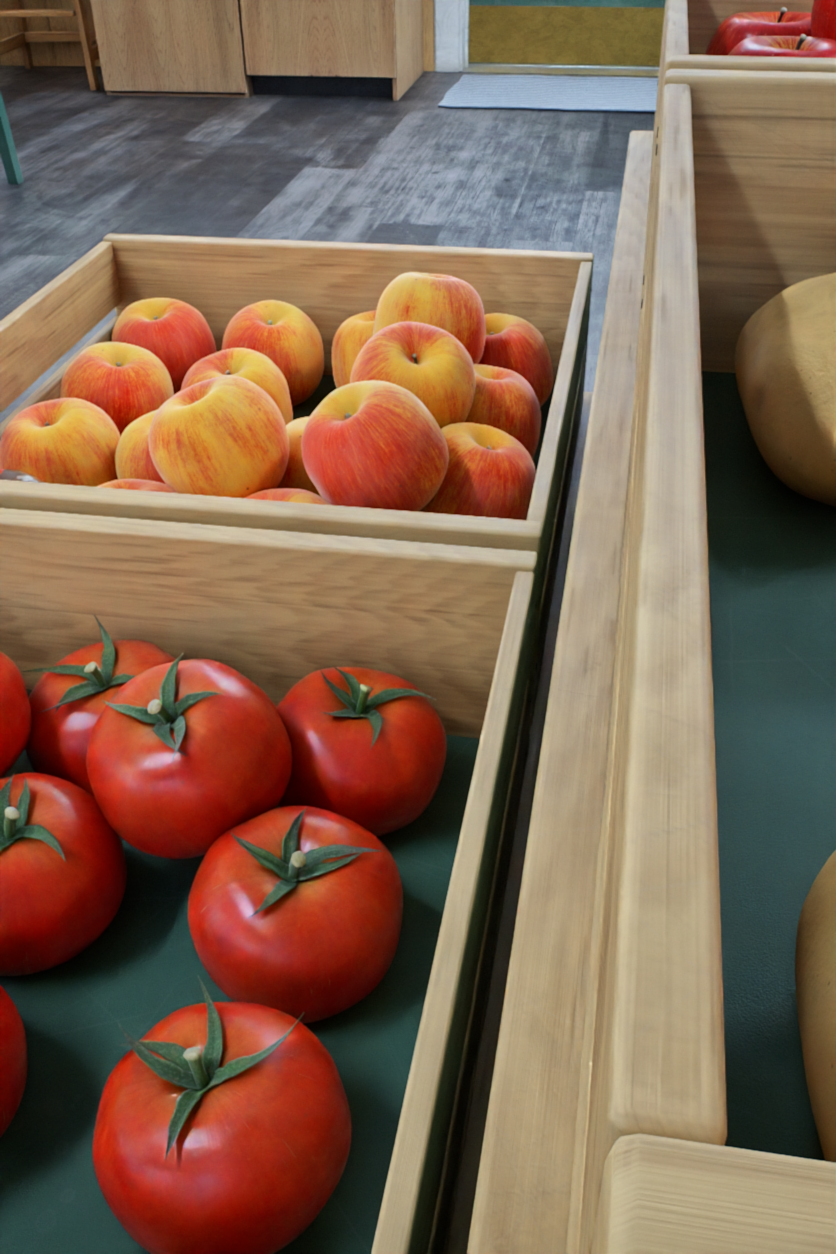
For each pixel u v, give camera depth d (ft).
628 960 0.283
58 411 2.136
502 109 14.009
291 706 1.479
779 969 0.640
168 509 1.641
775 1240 0.220
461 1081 1.105
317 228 10.241
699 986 0.275
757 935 0.659
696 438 0.508
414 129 13.234
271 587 1.590
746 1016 0.616
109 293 2.657
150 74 14.802
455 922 1.032
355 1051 1.268
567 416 1.967
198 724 1.317
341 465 1.798
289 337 2.470
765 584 0.949
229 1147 0.997
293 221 10.423
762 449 1.024
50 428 2.079
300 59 14.371
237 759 1.311
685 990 0.274
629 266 1.695
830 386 0.966
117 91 15.113
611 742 0.650
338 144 12.718
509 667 1.332
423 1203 0.863
